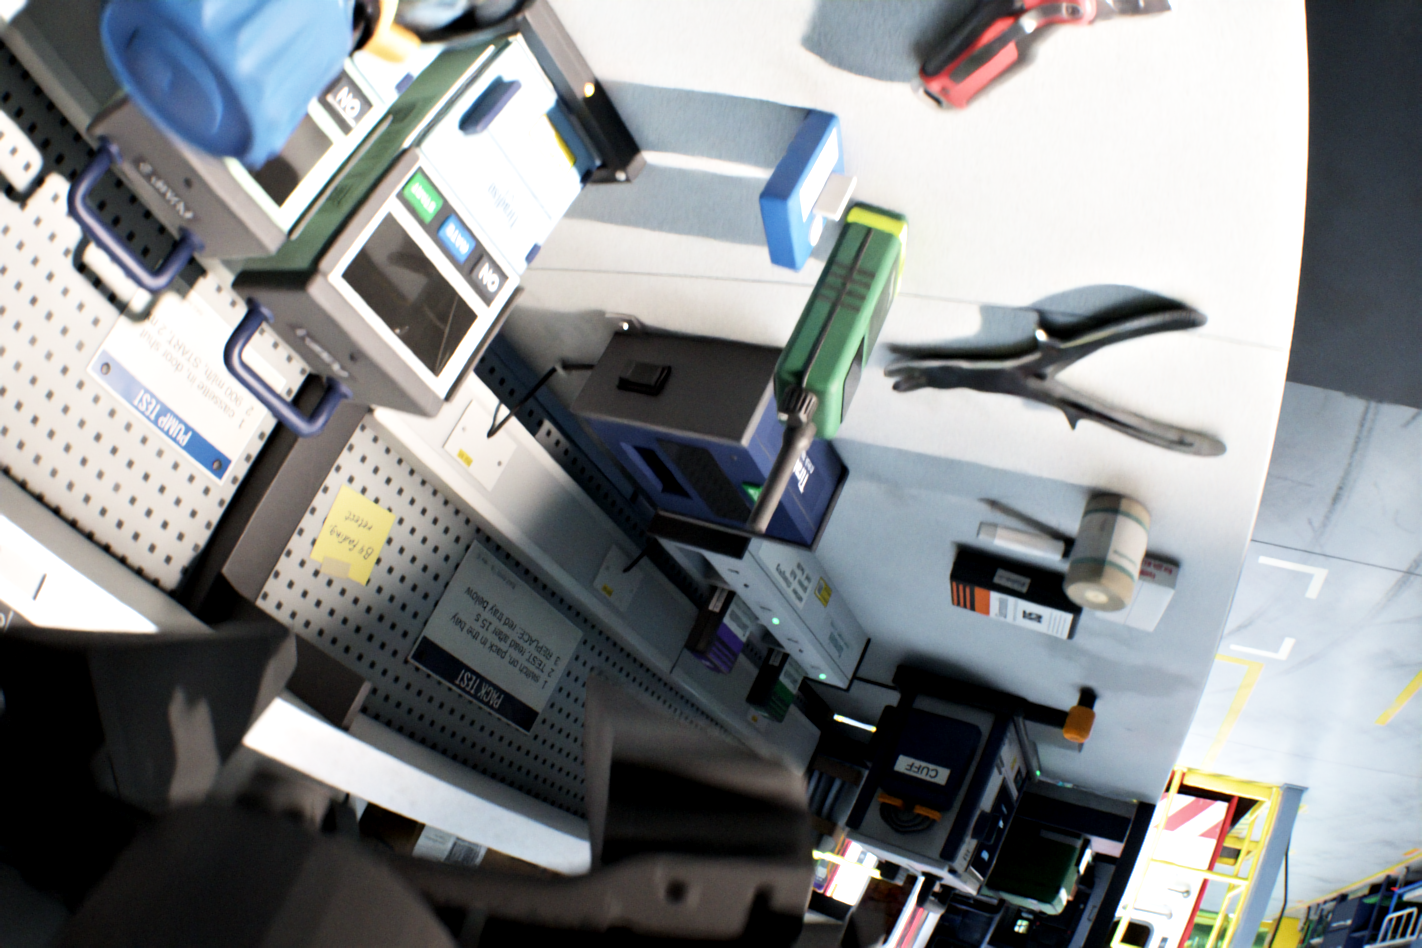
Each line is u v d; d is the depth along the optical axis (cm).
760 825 11.6
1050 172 39.8
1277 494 185.3
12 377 50.4
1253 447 48.3
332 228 40.1
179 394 63.6
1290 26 25.0
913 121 41.5
